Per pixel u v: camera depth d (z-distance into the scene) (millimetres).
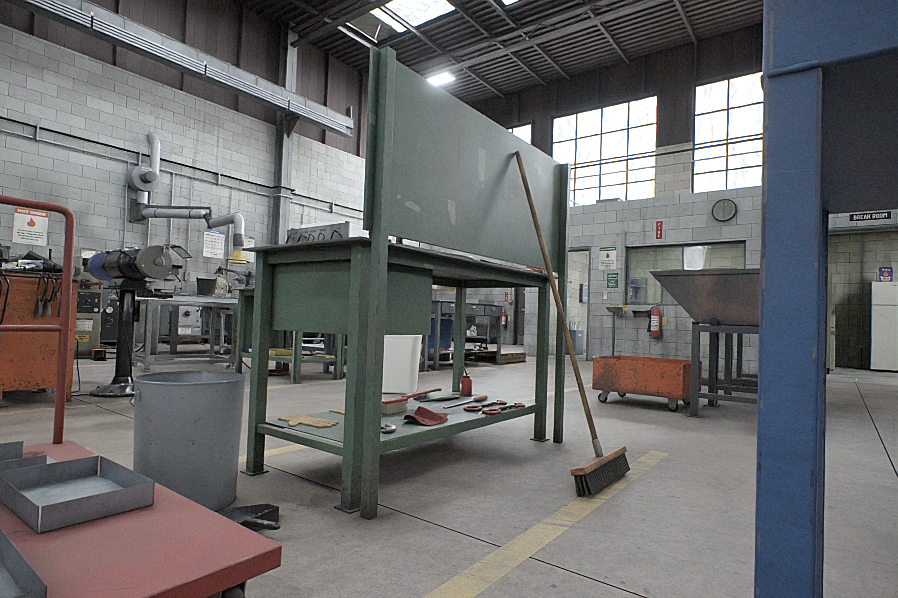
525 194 2464
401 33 11984
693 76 11724
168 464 1542
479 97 15229
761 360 308
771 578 300
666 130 12146
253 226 11215
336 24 10655
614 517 1699
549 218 2674
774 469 301
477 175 2132
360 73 13859
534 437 2783
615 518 1690
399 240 1869
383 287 1639
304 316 1941
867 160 450
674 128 12038
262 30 11488
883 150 424
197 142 10210
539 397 2776
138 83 9335
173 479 1545
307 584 1206
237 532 970
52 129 8319
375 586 1209
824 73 302
